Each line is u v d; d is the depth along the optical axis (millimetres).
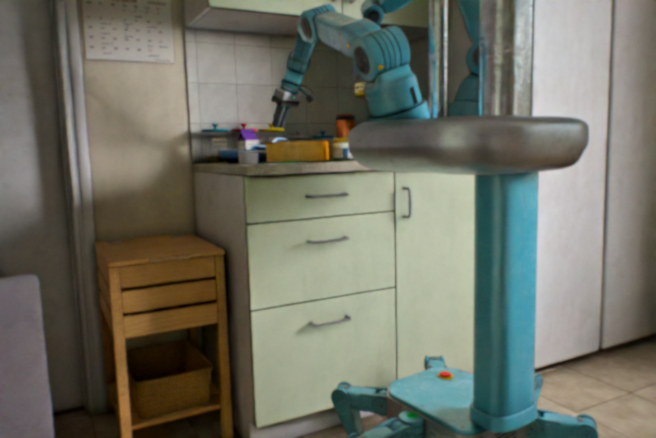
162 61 2004
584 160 2218
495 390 1290
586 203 2250
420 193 1874
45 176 1919
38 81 1881
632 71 2304
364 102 2417
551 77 2084
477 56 1506
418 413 1422
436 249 1930
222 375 1772
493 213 1243
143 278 1627
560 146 1195
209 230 1953
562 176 2167
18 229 1897
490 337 1282
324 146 1788
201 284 1712
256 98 2183
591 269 2306
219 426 1898
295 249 1673
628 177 2361
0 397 986
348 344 1797
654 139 2420
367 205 1778
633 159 2365
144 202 2028
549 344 2229
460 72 2160
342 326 1779
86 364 1980
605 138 2265
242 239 1634
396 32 1296
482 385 1314
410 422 1388
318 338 1742
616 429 1808
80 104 1880
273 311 1659
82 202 1916
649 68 2355
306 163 1643
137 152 2000
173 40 2020
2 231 1875
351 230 1759
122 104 1960
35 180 1906
